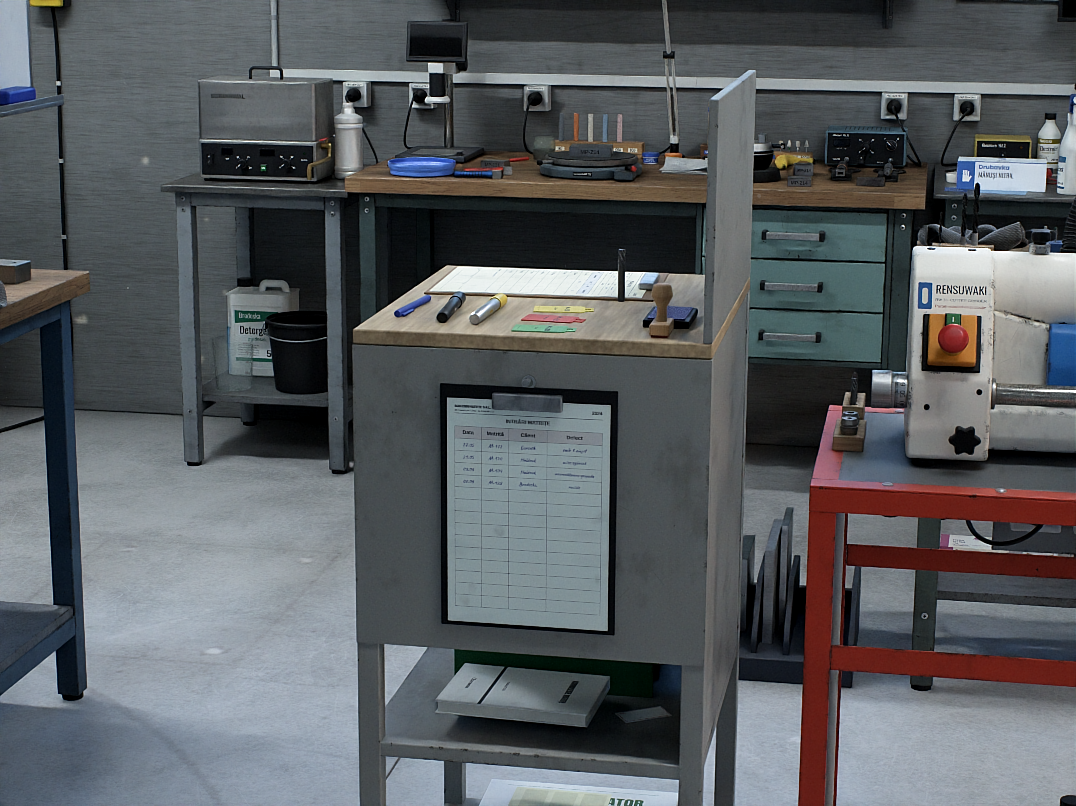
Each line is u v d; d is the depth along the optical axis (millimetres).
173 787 3722
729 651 3056
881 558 3180
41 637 3937
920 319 2779
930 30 5826
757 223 5329
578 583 2672
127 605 4706
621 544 2655
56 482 4027
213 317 6414
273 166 5733
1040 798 3697
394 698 2941
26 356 6560
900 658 2726
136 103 6307
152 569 4967
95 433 6274
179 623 4588
